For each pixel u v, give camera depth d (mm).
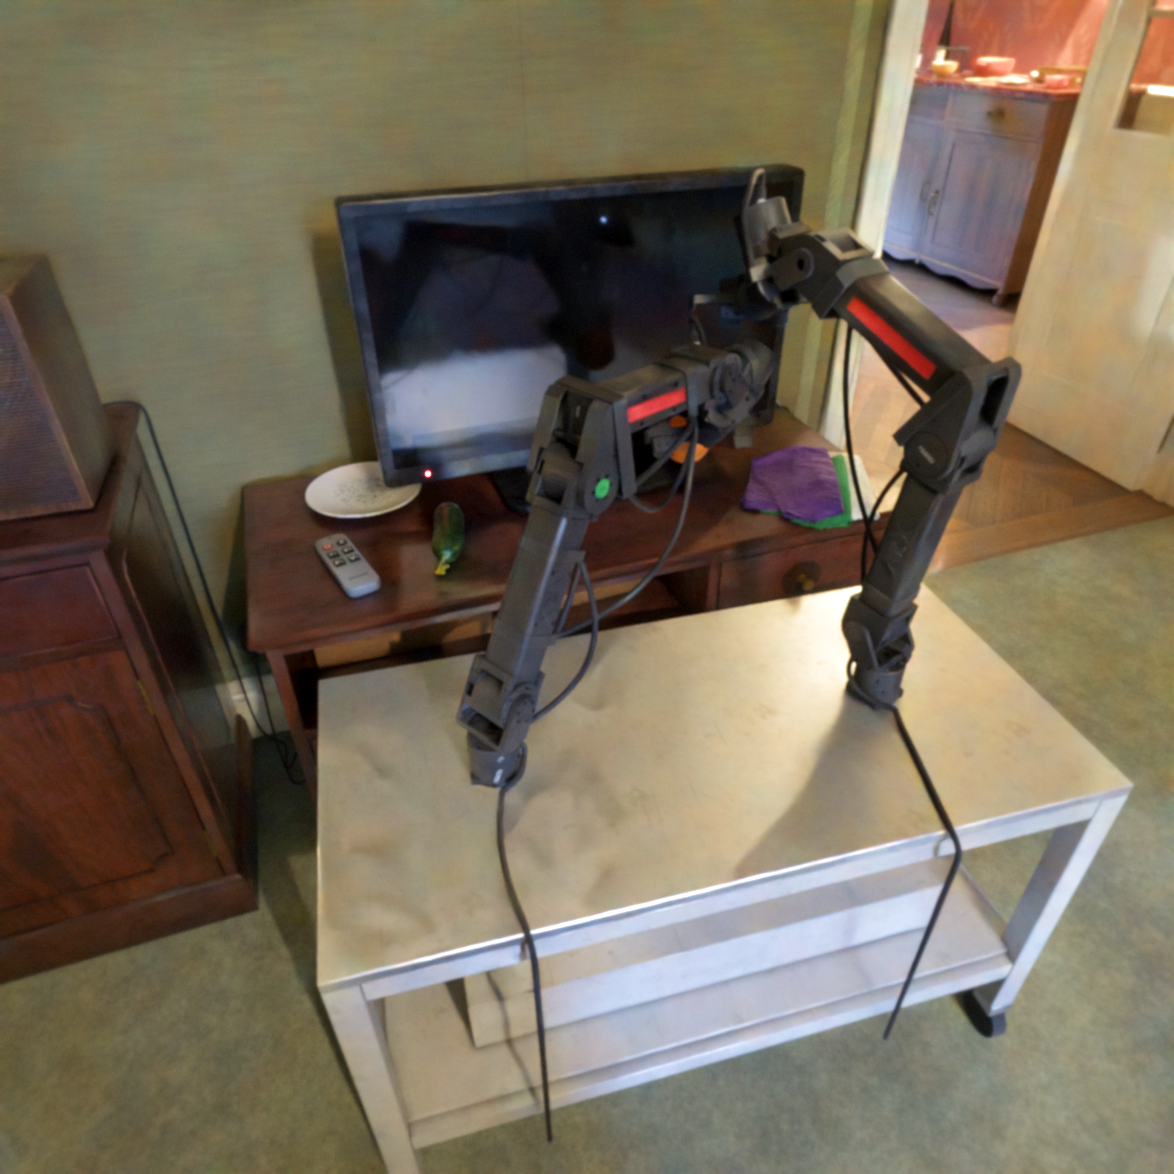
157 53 1147
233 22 1156
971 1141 1167
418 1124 1007
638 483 894
